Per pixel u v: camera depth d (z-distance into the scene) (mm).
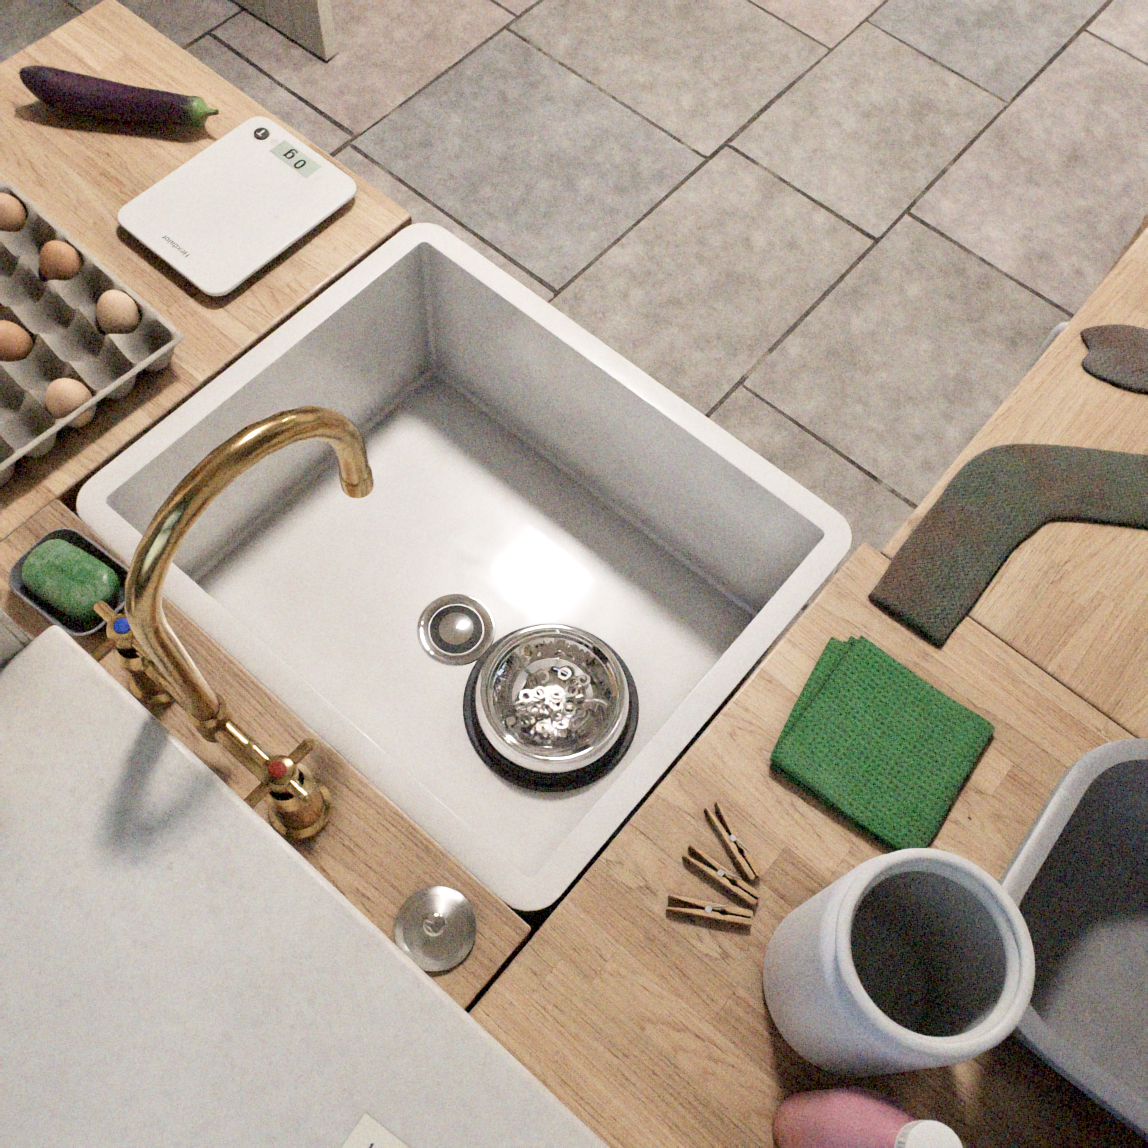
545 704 1259
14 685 828
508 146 2562
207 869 779
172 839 786
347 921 769
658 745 1015
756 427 2264
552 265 2417
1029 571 1110
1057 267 2495
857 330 2386
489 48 2698
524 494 1386
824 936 761
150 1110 712
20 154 1273
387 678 1272
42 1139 702
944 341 2387
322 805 947
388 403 1426
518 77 2661
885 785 994
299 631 1291
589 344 1206
